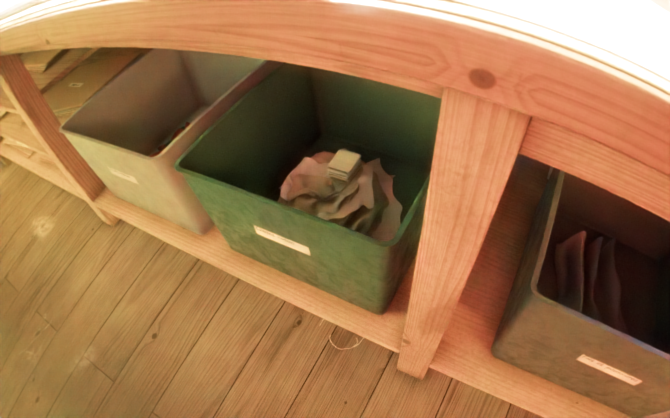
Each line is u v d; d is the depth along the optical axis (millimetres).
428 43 189
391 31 192
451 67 196
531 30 169
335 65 299
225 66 1028
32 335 974
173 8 230
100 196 1048
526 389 750
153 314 1003
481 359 784
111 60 1093
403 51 200
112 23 264
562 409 726
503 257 900
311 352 946
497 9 180
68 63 800
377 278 673
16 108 692
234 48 324
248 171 876
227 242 892
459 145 301
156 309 1010
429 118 896
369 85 891
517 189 1003
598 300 832
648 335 787
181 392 899
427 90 282
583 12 188
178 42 341
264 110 829
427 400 884
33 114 716
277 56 314
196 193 722
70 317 1003
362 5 184
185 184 791
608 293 810
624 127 170
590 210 894
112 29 271
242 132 796
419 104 875
